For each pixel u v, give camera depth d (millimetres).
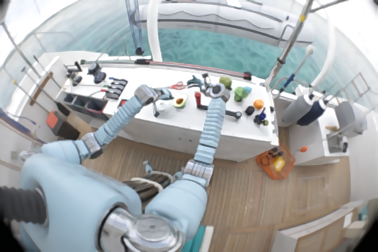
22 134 571
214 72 990
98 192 150
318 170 1201
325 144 835
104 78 1008
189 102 823
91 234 85
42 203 75
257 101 751
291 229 781
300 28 442
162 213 180
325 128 929
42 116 1138
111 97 889
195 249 805
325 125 948
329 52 677
